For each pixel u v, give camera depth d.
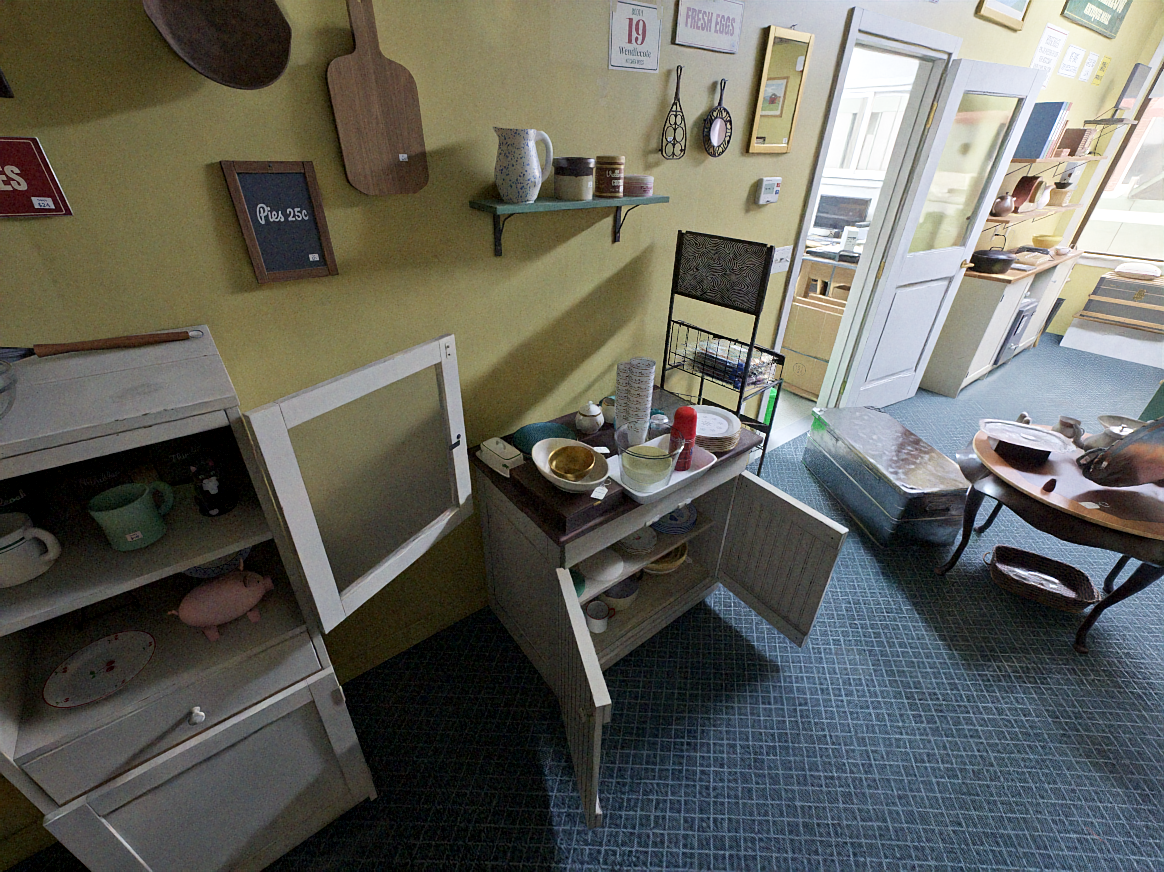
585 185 1.400
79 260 0.953
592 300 1.756
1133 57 4.284
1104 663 1.918
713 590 2.118
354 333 1.307
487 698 1.728
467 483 1.358
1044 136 3.130
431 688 1.755
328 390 0.914
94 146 0.907
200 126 0.977
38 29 0.823
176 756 0.998
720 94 1.715
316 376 1.293
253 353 1.186
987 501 2.763
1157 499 1.809
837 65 2.043
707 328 2.233
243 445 0.855
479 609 2.045
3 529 0.841
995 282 3.484
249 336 1.167
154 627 1.064
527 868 1.336
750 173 1.988
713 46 1.625
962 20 2.469
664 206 1.783
